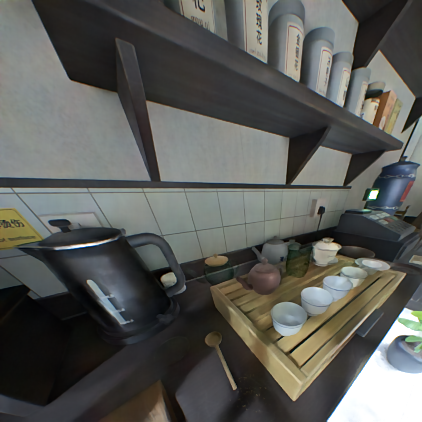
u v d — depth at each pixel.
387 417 0.919
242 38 0.264
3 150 0.249
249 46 0.269
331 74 0.410
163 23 0.179
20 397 0.206
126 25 0.170
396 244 0.626
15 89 0.232
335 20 0.447
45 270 0.334
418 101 0.881
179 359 0.293
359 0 0.430
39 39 0.225
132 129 0.305
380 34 0.465
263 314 0.303
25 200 0.278
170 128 0.351
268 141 0.500
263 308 0.318
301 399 0.234
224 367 0.269
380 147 0.662
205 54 0.210
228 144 0.435
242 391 0.245
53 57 0.237
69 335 0.339
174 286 0.390
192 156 0.399
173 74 0.241
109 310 0.276
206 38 0.203
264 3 0.252
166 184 0.385
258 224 0.630
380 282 0.403
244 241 0.629
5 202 0.267
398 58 0.620
